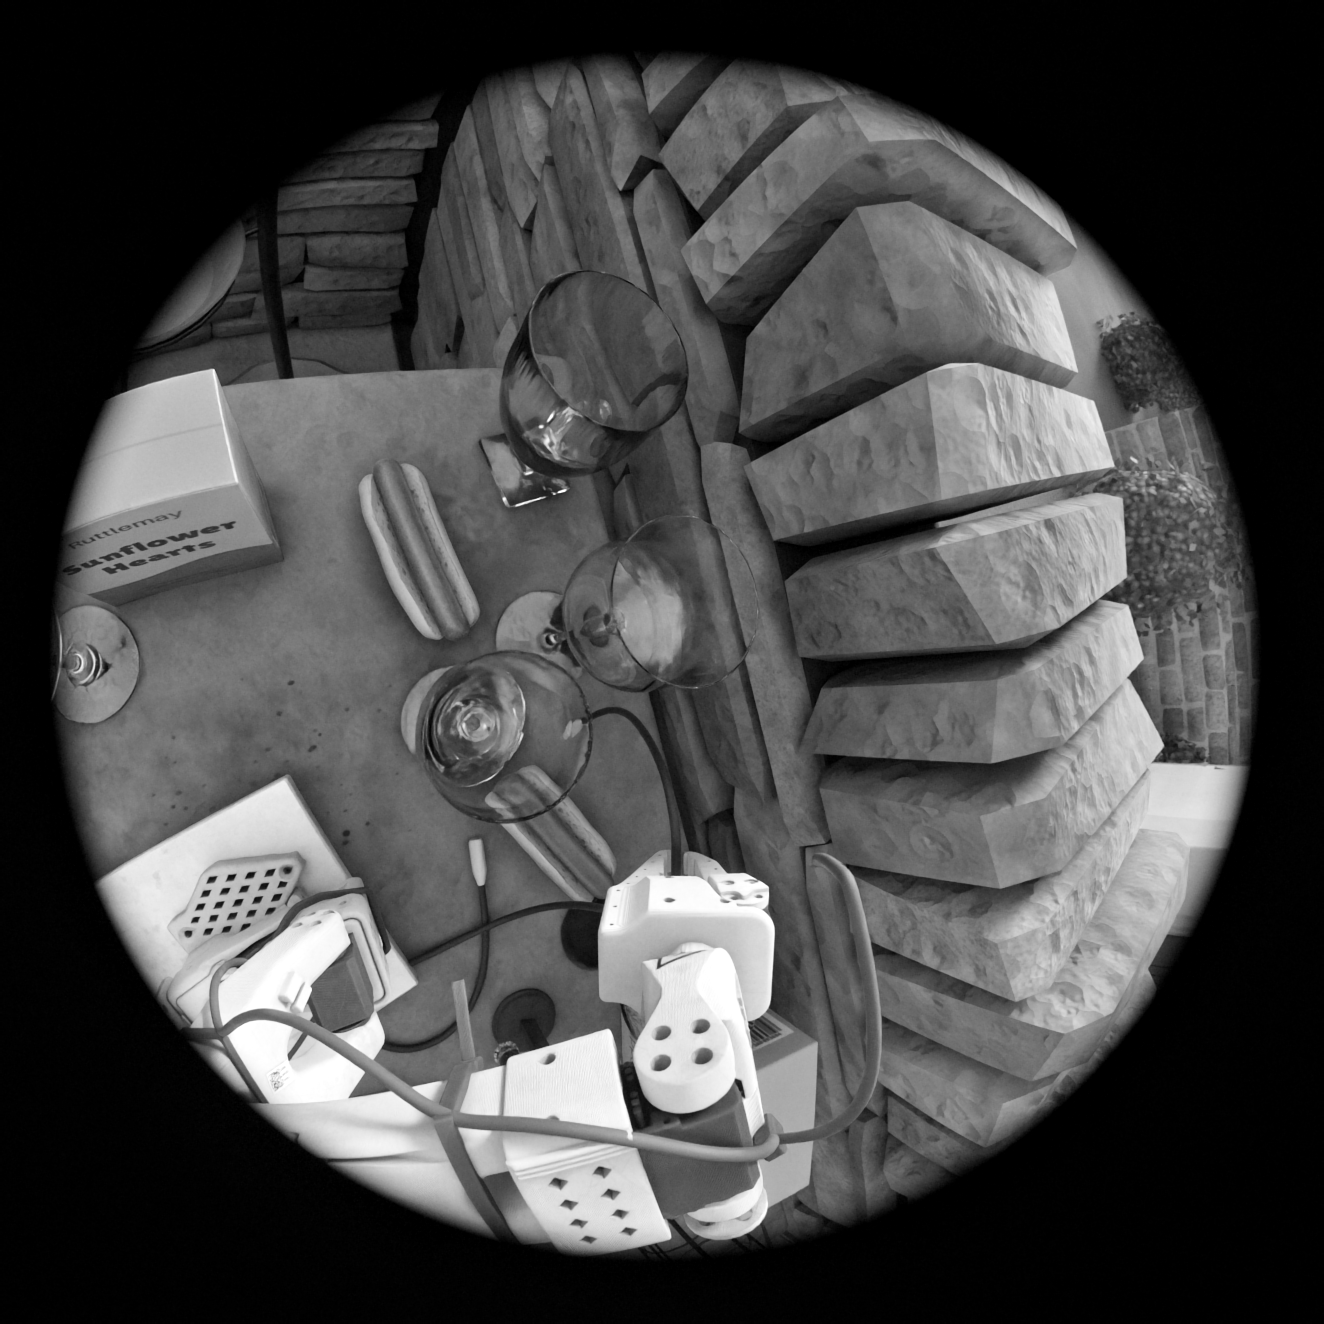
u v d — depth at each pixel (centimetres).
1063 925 26.7
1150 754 35.1
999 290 27.2
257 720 31.7
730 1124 10.8
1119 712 33.6
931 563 24.0
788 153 24.0
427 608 35.4
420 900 35.8
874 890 34.2
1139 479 234.0
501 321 62.7
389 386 36.7
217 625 30.8
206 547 25.2
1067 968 27.8
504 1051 32.6
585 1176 9.9
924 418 23.5
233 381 86.5
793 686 37.2
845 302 26.6
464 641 38.6
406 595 33.9
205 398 19.2
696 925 18.5
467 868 37.6
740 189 27.2
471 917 37.4
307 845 30.9
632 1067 12.7
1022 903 27.2
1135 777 32.9
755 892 20.0
